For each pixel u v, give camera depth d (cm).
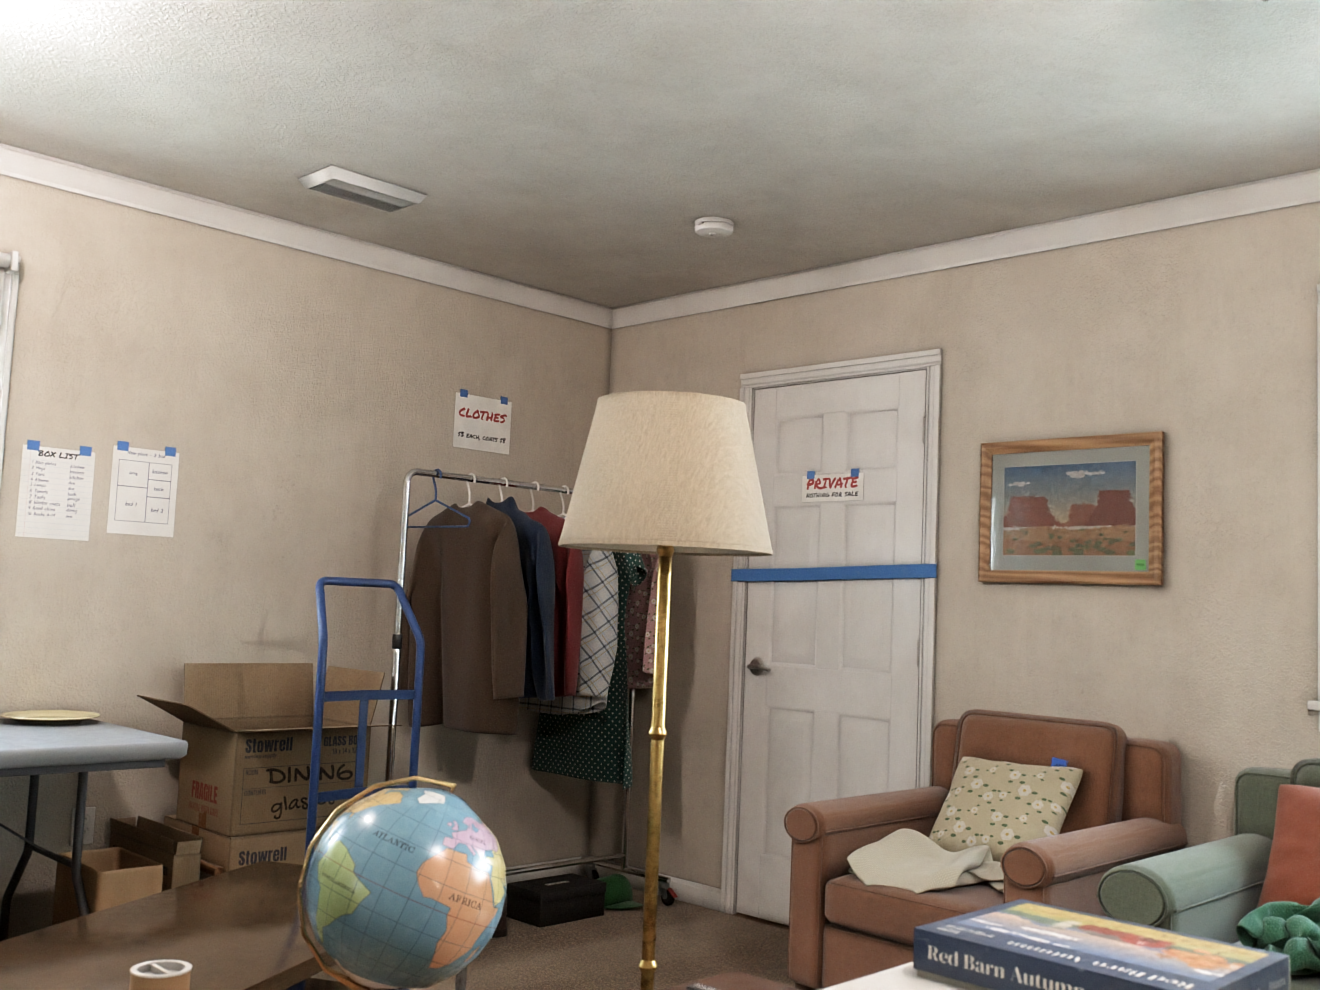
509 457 516.9
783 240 441.2
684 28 282.8
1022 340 417.6
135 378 408.8
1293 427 355.6
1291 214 361.2
